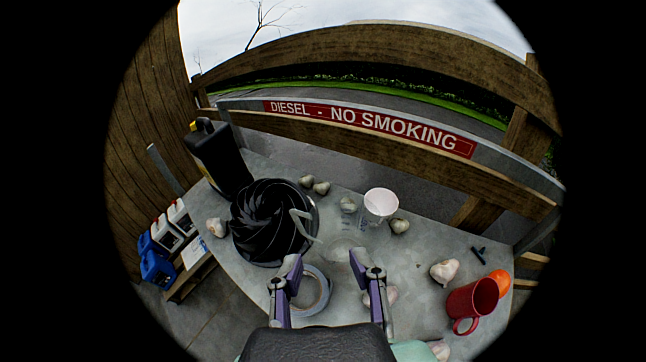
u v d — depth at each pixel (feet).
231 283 2.697
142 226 2.209
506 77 0.443
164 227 2.323
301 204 1.218
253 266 1.011
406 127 0.807
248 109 1.458
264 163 1.977
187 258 2.552
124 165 1.580
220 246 1.113
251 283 0.904
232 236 1.201
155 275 1.478
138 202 2.115
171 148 3.025
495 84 0.524
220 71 1.744
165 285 1.678
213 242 1.134
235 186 1.482
